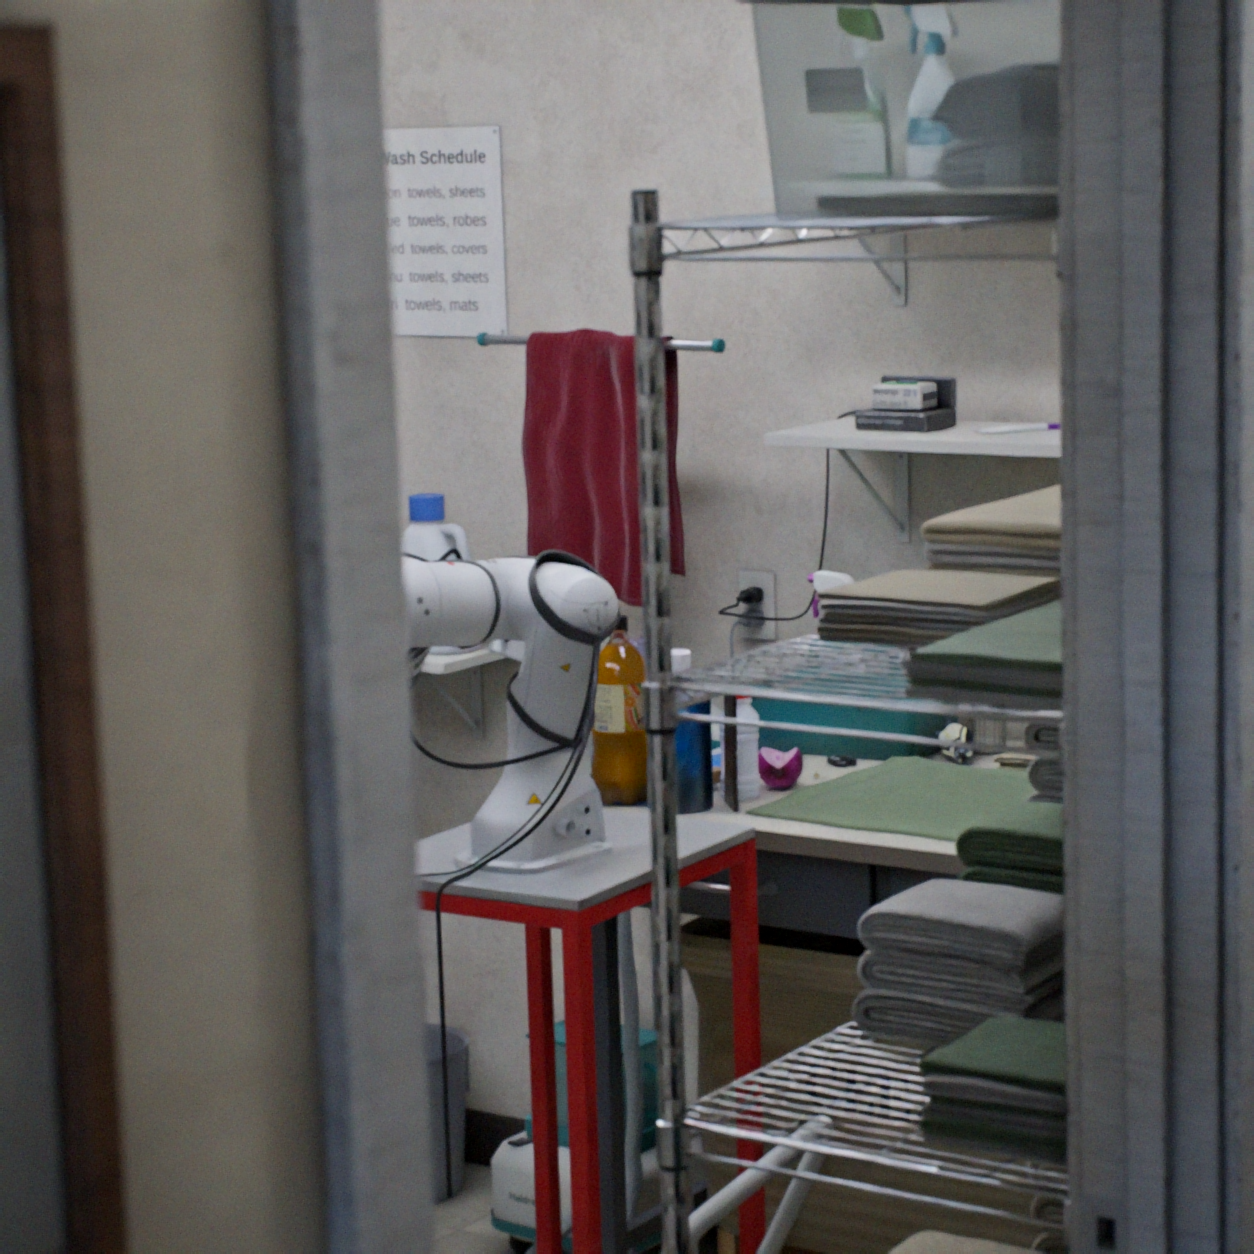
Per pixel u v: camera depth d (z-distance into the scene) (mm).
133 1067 1404
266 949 1475
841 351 4978
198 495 1414
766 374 5065
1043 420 4793
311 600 1467
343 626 1474
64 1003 1343
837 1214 4427
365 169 1473
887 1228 4386
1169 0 2333
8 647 1312
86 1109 1352
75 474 1320
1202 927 2435
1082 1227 2538
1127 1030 2473
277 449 1457
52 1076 1351
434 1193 5470
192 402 1407
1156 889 2439
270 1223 1492
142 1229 1417
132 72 1361
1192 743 2415
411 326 5463
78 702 1330
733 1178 4512
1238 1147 2456
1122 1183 2511
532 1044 4472
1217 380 2358
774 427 5072
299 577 1469
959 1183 4305
